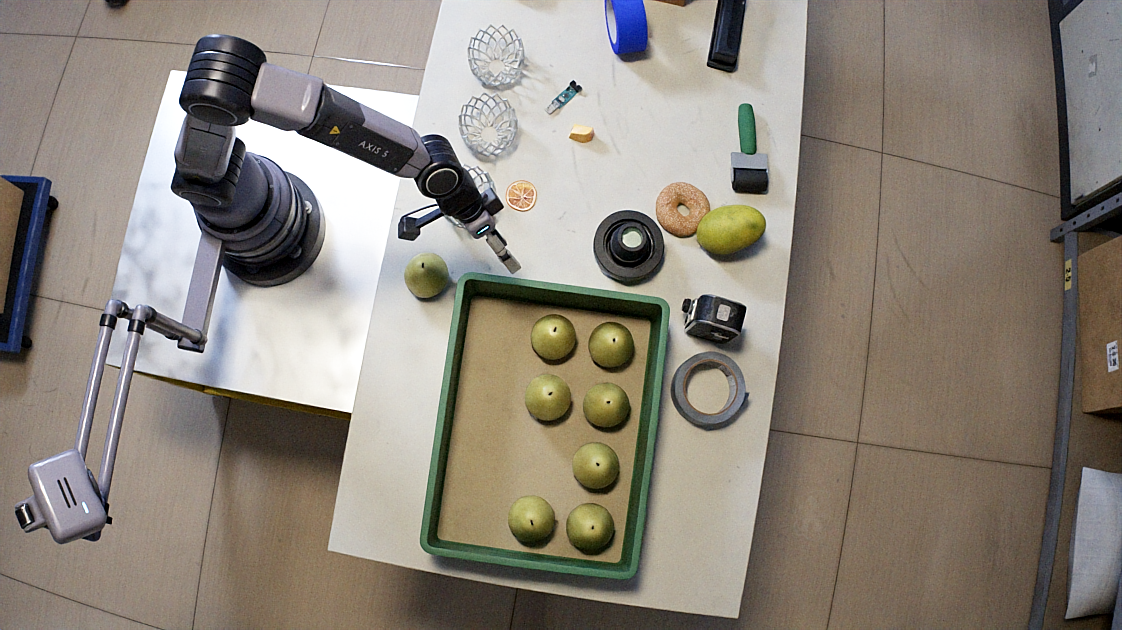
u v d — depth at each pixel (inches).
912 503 84.26
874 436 85.64
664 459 53.60
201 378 59.17
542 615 82.52
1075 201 84.48
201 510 84.34
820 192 90.53
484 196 44.47
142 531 83.85
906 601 82.30
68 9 95.46
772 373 54.57
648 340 54.72
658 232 54.63
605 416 51.16
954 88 93.07
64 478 33.83
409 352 54.88
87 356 87.31
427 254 53.65
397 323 55.22
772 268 55.85
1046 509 83.83
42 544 83.38
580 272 55.81
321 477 85.07
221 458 85.37
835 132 91.85
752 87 58.25
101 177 91.13
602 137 57.52
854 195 90.49
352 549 52.56
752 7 59.47
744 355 54.80
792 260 89.13
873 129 91.96
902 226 89.85
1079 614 73.18
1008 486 84.41
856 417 86.02
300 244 59.11
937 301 88.29
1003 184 90.86
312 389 59.04
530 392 51.88
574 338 53.00
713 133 57.59
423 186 40.92
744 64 58.59
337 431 85.93
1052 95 93.15
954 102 92.73
